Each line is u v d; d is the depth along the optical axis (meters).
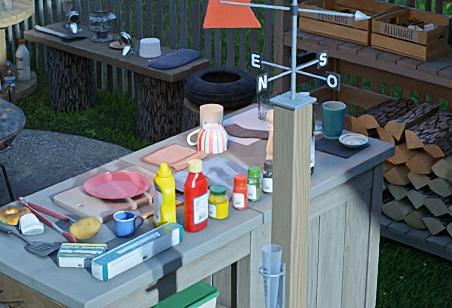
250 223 3.319
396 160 4.901
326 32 4.960
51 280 2.987
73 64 6.482
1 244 3.177
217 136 3.755
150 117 6.101
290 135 2.361
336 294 3.869
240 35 5.970
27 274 3.019
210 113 3.871
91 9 8.609
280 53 5.091
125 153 5.990
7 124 5.103
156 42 6.108
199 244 3.174
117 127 6.306
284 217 2.443
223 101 5.487
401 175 4.909
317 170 3.639
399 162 4.892
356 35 4.861
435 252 4.835
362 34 4.839
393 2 5.253
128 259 3.033
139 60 6.049
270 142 3.598
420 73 4.616
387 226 4.984
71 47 6.319
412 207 4.997
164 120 6.097
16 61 6.899
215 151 3.767
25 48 6.879
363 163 3.704
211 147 3.760
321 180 3.567
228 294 3.556
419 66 4.606
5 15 6.591
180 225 3.178
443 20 4.837
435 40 4.664
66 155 5.971
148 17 6.401
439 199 4.800
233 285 3.528
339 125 3.845
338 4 5.313
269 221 3.450
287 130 2.362
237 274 3.482
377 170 3.842
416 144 4.814
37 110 6.562
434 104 4.992
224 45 7.685
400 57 4.711
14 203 3.426
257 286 3.484
